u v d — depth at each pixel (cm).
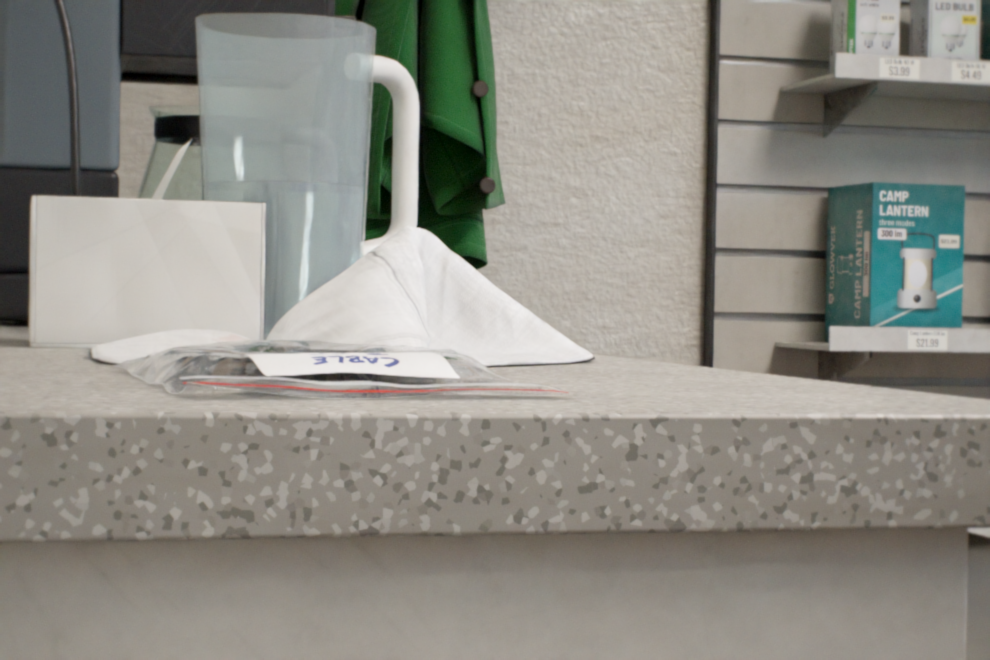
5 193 132.0
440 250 79.8
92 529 42.3
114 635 43.4
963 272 230.8
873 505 47.1
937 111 229.4
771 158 224.1
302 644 44.6
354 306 70.9
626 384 60.7
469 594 45.5
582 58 219.9
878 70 210.2
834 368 221.8
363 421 43.8
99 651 43.4
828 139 225.9
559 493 45.0
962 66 212.7
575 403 49.3
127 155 207.1
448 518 44.3
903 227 214.0
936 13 217.6
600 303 221.2
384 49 195.8
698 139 223.8
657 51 222.2
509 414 44.7
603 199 221.0
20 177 132.2
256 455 43.2
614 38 220.9
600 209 220.9
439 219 206.7
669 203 223.1
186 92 208.6
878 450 47.1
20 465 41.9
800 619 47.7
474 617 45.6
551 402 49.5
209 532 42.9
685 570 46.9
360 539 44.8
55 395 48.6
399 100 118.3
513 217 218.3
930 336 212.5
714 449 46.0
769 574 47.5
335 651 44.8
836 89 220.8
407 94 118.1
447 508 44.3
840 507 46.9
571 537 46.2
